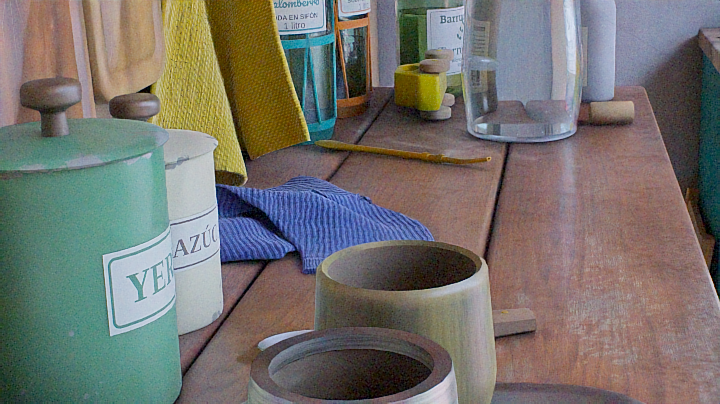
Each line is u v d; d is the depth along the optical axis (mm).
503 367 643
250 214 887
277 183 1041
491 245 856
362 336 427
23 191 540
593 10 1313
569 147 1138
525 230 883
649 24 2250
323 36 1166
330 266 495
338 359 431
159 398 596
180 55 982
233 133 1001
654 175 1026
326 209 874
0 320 562
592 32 1319
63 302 555
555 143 1156
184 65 983
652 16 2245
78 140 572
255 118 1083
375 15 2309
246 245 830
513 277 783
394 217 907
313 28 1152
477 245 853
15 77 686
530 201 959
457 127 1242
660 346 663
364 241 853
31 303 554
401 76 1277
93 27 809
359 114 1322
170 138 712
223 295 768
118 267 562
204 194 699
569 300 739
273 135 1080
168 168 675
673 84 2273
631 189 985
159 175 583
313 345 425
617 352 657
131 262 567
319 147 1172
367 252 513
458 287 460
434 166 1082
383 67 2357
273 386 386
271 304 749
